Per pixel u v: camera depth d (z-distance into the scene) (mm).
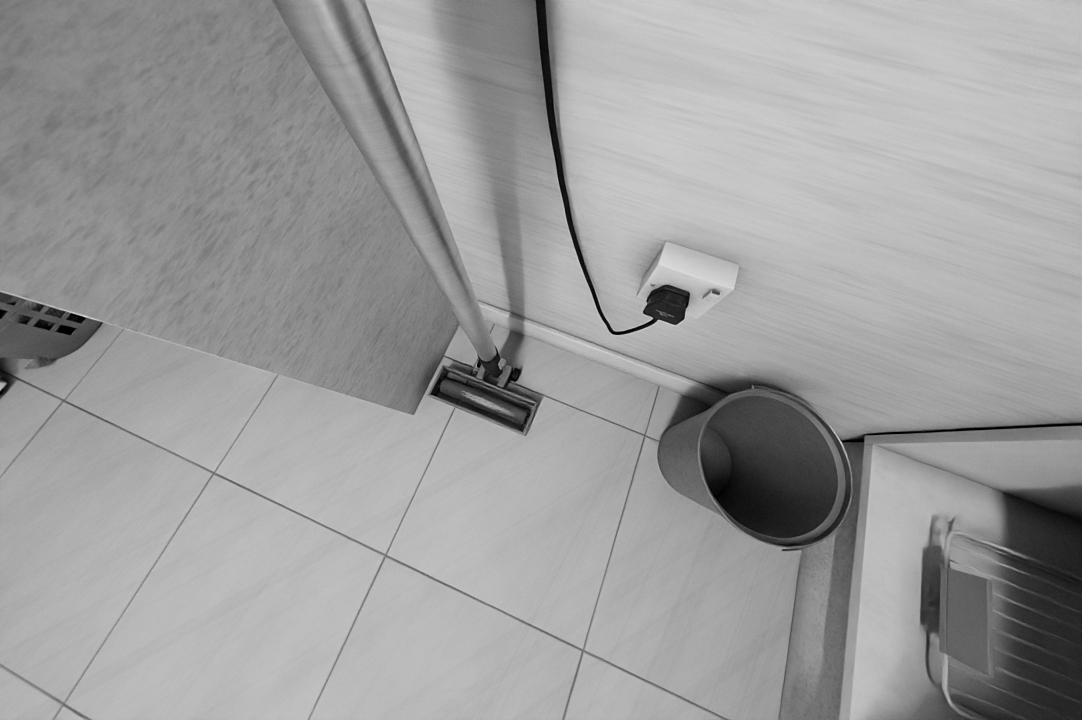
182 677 651
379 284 492
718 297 386
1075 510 558
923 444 550
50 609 685
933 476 609
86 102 184
